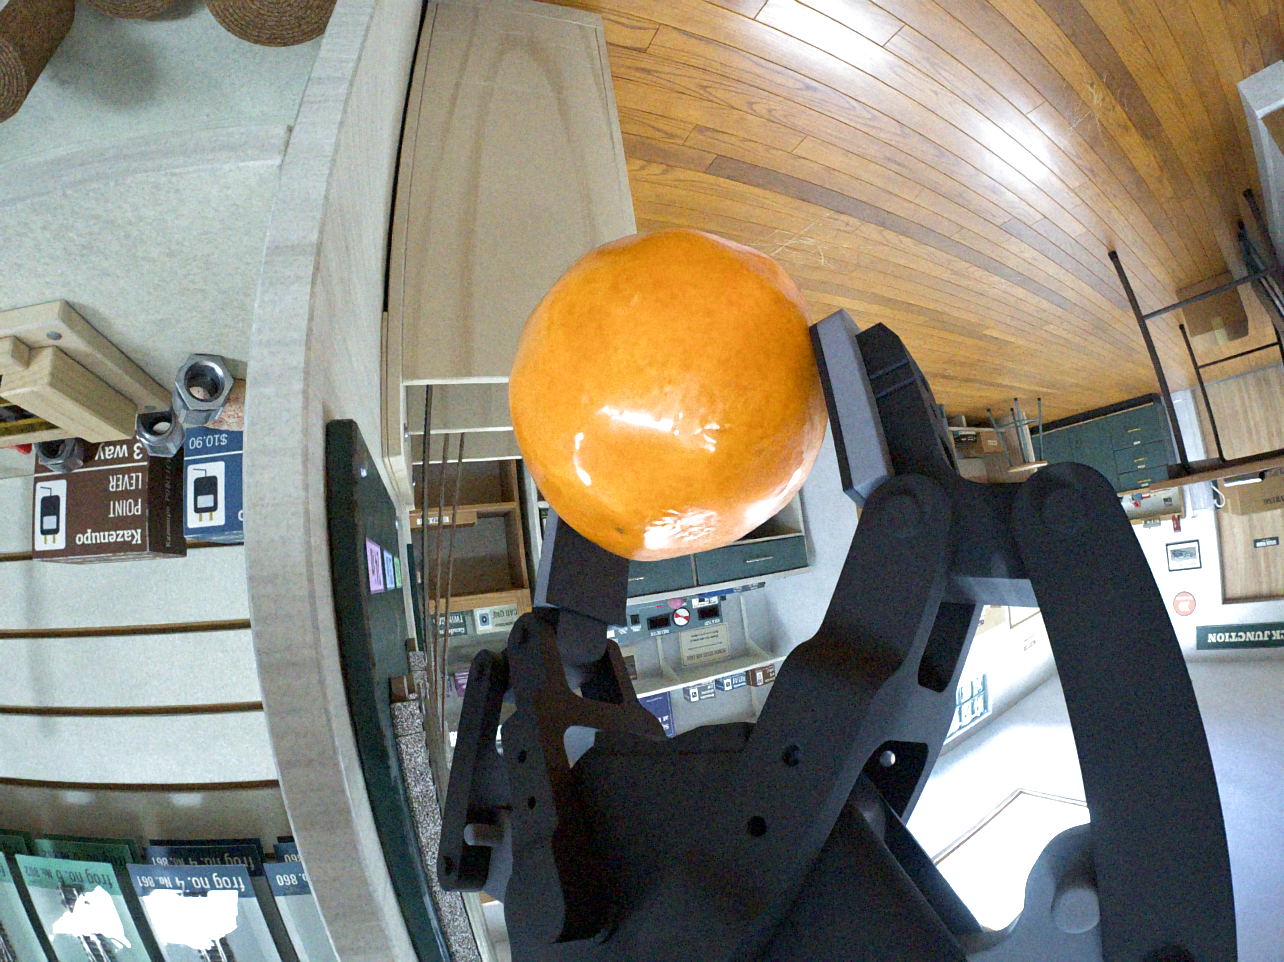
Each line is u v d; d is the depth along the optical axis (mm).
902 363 72
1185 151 634
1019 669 3915
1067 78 552
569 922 57
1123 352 2131
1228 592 2913
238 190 122
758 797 50
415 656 270
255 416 109
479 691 113
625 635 2431
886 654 52
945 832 2349
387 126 269
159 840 278
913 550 55
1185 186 750
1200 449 3109
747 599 2834
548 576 113
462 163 405
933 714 59
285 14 273
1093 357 2215
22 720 248
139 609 330
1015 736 3247
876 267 1302
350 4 132
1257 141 476
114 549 259
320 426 132
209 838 315
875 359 76
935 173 881
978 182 896
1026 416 3832
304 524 111
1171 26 359
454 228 394
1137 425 3370
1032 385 2765
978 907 1644
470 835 92
